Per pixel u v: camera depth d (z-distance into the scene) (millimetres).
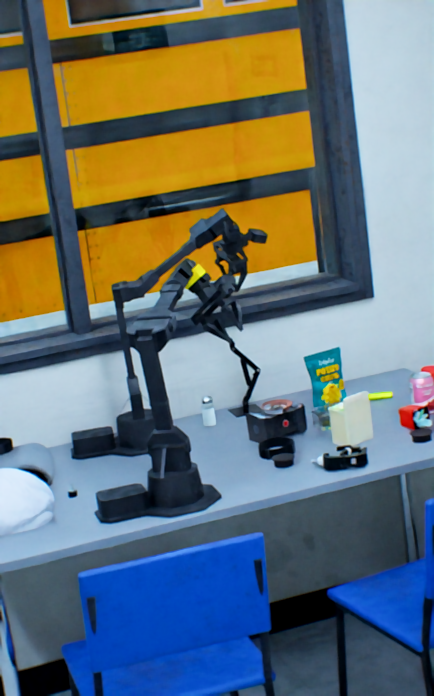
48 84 4067
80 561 4292
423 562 3756
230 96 6549
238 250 4024
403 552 4646
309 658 4346
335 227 4471
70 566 4284
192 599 3114
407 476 4476
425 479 4626
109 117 6383
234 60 6525
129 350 4010
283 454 3772
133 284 3982
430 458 3670
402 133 4391
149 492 3577
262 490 3596
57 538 3456
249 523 4451
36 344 4166
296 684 4199
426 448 3743
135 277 6549
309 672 4260
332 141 4379
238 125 6586
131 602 3075
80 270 4190
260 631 3191
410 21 4336
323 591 4571
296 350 4401
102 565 4317
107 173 6424
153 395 3497
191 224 6594
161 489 3530
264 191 6658
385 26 4313
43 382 4160
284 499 3556
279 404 4009
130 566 3046
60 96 6299
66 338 4191
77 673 3393
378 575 3713
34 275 6398
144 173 6480
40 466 3823
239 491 3610
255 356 4361
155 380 3477
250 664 3324
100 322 4282
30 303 6415
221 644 3443
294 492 3561
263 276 9943
